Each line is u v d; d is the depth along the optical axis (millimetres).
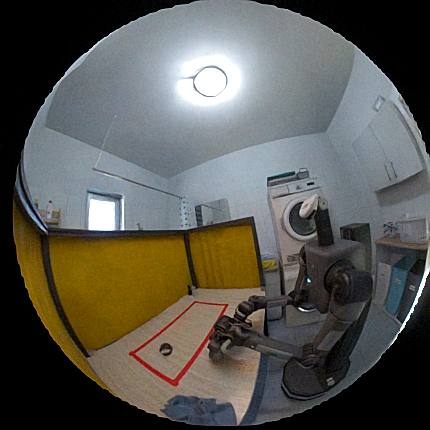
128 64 306
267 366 502
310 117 1216
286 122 1379
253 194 1869
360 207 1157
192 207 1956
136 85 553
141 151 1478
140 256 741
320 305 284
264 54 458
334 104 855
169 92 771
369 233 260
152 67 448
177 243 1181
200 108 1070
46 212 343
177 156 1875
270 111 1193
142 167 1867
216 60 534
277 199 1158
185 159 2017
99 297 357
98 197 1150
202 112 1133
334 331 144
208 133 1511
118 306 438
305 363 138
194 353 344
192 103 979
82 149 777
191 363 277
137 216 1668
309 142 1598
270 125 1455
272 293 1186
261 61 539
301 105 1032
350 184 1304
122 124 902
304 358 154
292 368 315
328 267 269
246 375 201
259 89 875
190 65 544
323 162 1502
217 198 2072
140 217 1723
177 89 764
